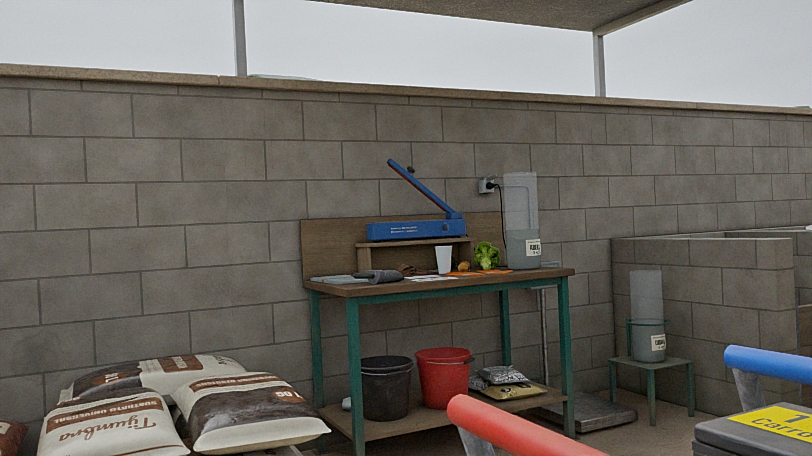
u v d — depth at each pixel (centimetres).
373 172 340.4
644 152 424.6
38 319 272.8
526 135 383.6
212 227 304.3
